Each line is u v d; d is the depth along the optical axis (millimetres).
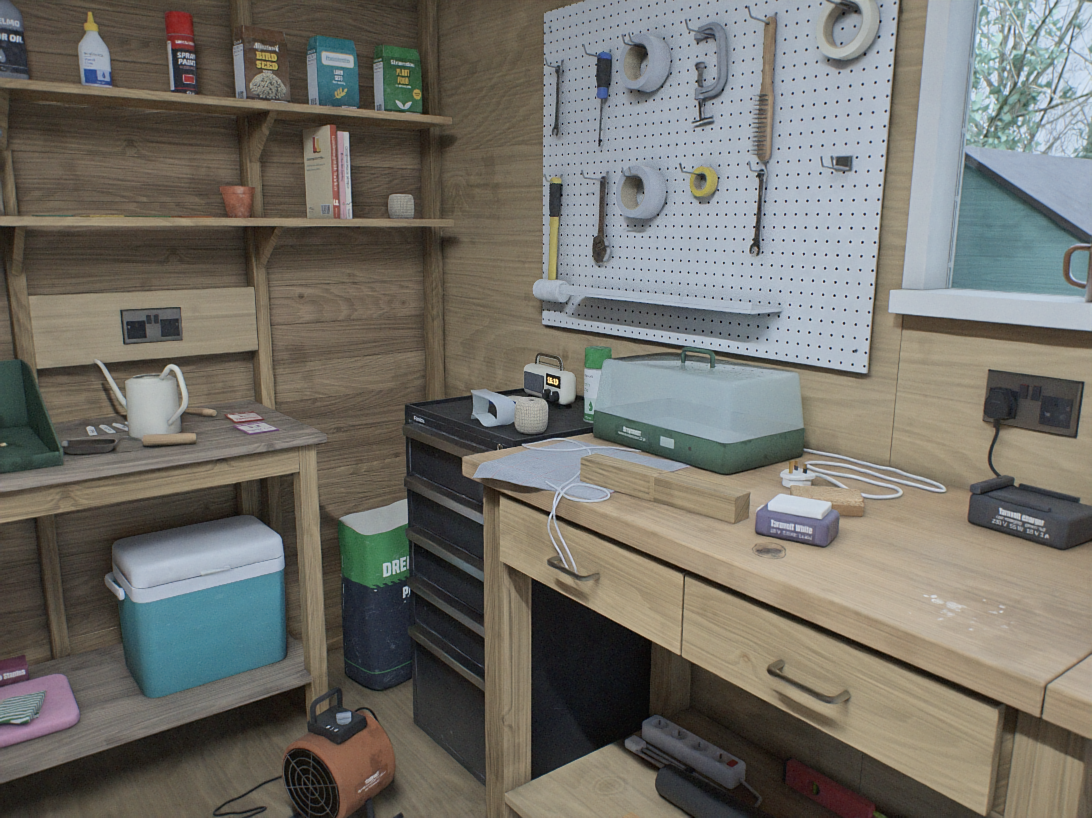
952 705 989
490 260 2628
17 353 2159
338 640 2849
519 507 1626
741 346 1883
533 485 1548
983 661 941
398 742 2338
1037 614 1051
